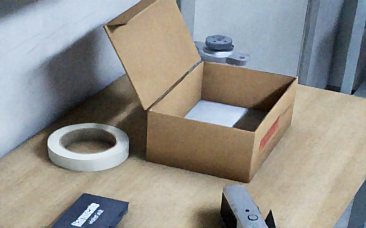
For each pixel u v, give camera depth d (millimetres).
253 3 1939
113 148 1181
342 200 1119
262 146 1155
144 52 1153
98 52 1351
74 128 1229
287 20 2227
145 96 1140
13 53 1137
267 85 1274
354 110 1356
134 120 1303
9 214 1067
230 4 1808
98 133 1234
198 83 1301
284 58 2324
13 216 1063
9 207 1081
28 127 1236
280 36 2219
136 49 1136
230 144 1119
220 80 1300
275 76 1259
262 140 1146
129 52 1120
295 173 1177
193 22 1625
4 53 1118
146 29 1166
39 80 1219
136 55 1134
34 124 1249
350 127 1303
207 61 1349
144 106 1135
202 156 1149
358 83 2866
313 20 2410
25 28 1142
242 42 1963
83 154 1163
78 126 1235
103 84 1404
